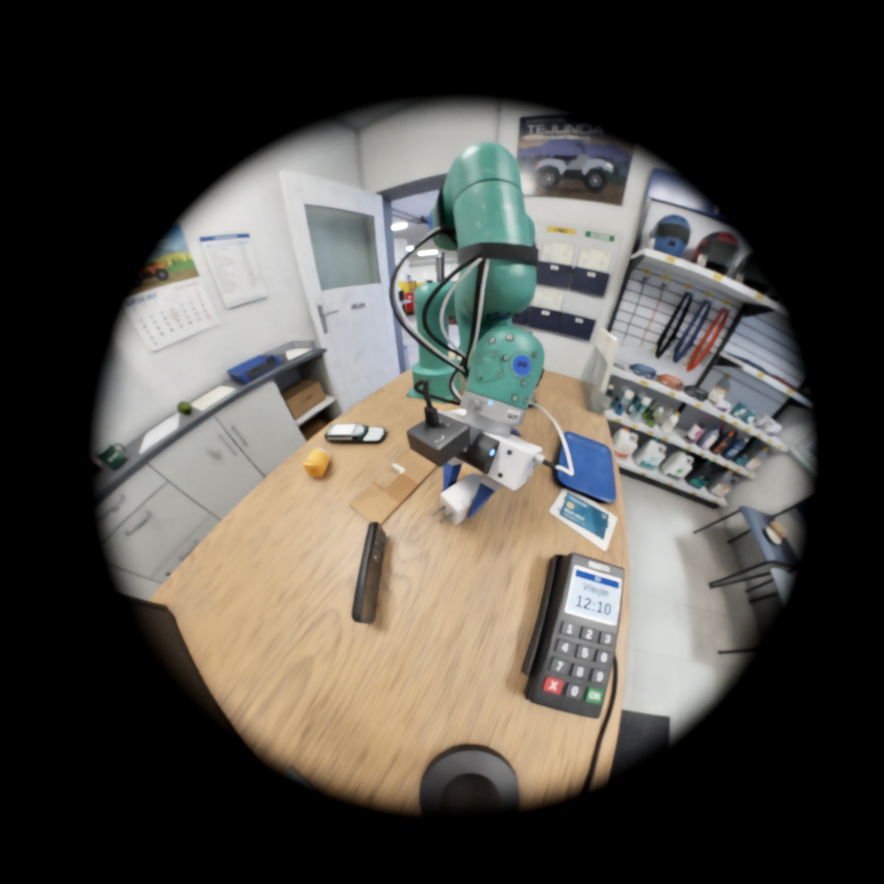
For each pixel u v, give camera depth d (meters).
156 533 0.471
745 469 0.914
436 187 0.960
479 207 0.122
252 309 0.880
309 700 0.120
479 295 0.164
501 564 0.246
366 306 1.505
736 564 0.827
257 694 0.109
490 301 0.168
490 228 0.129
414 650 0.172
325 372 1.270
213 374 0.819
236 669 0.120
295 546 0.245
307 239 0.823
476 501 0.255
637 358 1.182
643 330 1.041
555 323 1.316
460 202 0.128
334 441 0.411
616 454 1.452
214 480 0.727
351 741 0.099
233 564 0.209
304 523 0.273
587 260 0.938
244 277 0.736
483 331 0.242
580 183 0.630
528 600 0.211
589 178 0.590
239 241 0.604
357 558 0.244
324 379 1.329
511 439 0.223
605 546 0.253
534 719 0.119
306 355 1.053
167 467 0.506
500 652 0.171
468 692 0.142
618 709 0.110
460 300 0.204
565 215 0.806
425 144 0.689
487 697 0.138
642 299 0.921
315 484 0.328
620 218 0.680
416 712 0.127
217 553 0.214
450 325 5.652
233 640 0.141
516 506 0.309
